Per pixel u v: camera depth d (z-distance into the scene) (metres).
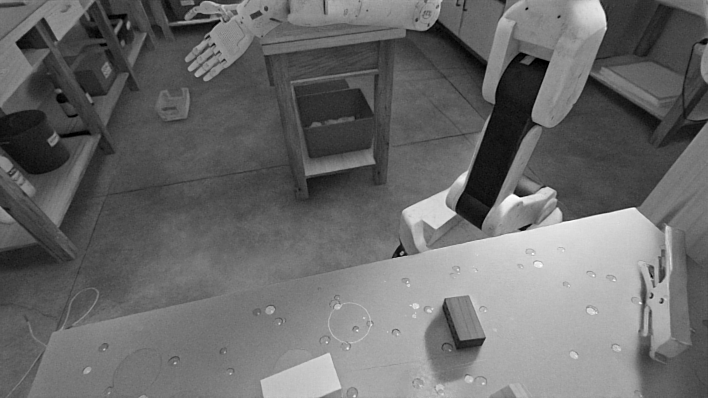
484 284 0.628
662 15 2.576
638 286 0.615
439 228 1.402
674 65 2.643
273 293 0.631
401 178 2.160
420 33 3.736
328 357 0.510
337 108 2.236
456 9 3.194
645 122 2.467
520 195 1.412
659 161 2.179
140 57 3.562
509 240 0.693
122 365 0.554
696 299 0.595
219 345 0.569
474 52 3.070
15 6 1.869
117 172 2.302
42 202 1.882
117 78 2.874
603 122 2.487
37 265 1.805
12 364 1.462
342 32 1.477
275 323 0.591
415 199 2.030
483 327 0.573
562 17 0.763
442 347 0.553
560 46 0.785
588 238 0.690
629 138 2.349
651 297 0.560
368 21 0.821
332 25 1.477
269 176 2.219
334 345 0.562
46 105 2.603
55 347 0.578
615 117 2.523
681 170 0.698
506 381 0.516
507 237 0.699
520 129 0.965
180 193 2.140
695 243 0.698
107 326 0.600
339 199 2.053
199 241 1.873
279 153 2.381
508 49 0.889
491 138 1.042
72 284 1.718
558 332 0.564
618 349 0.543
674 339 0.470
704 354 0.535
